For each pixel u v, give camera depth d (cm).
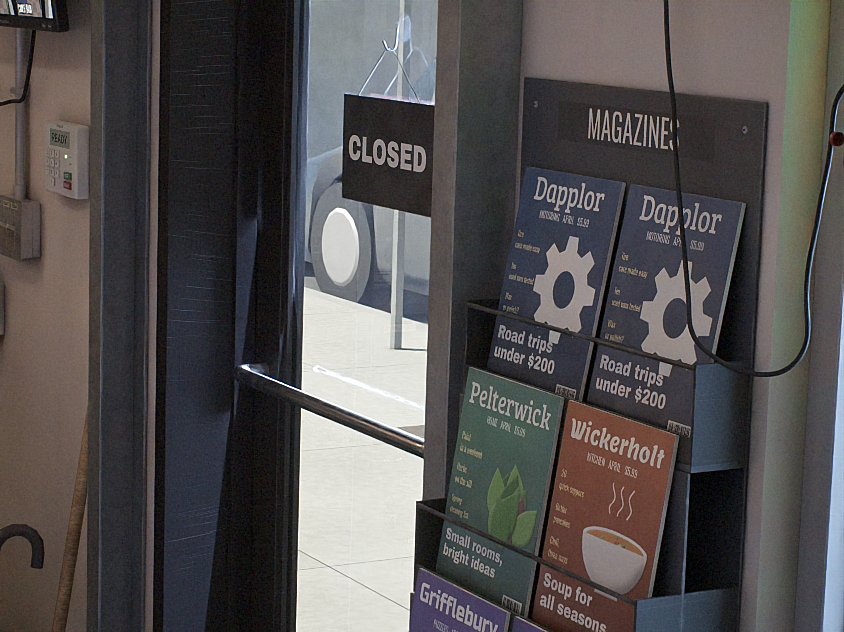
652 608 223.6
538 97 257.9
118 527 375.8
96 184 361.7
